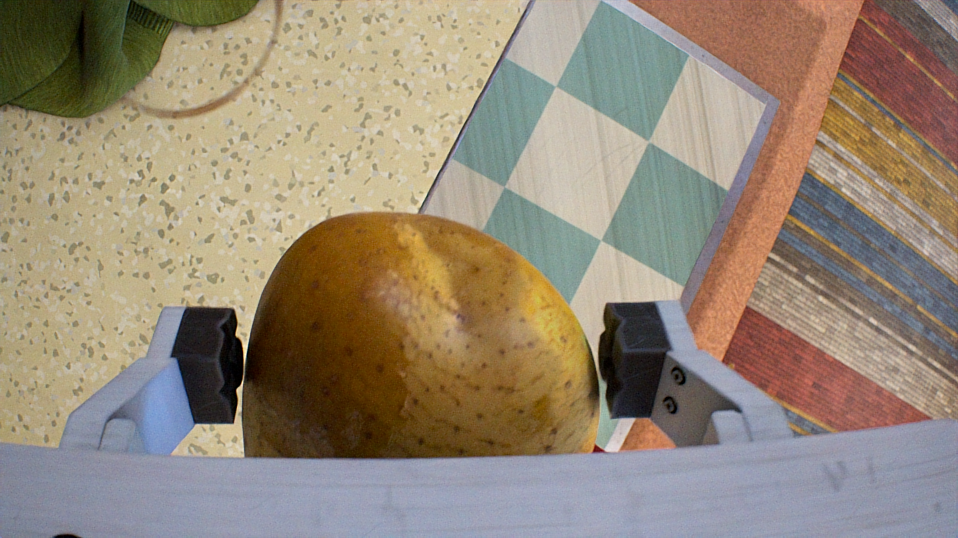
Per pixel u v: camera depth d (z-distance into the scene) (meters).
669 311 0.163
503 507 0.112
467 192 1.297
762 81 1.401
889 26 1.458
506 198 1.310
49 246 0.353
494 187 1.306
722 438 0.134
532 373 0.152
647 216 1.359
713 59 1.377
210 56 0.367
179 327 0.153
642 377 0.157
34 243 0.351
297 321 0.149
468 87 0.392
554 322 0.159
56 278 0.354
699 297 1.385
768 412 0.139
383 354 0.146
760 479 0.117
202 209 0.368
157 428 0.146
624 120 1.347
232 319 0.160
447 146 0.391
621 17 1.342
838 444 0.123
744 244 1.400
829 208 1.431
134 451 0.129
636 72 1.349
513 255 0.171
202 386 0.151
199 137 0.367
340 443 0.149
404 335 0.147
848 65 1.436
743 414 0.138
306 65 0.376
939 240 1.493
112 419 0.131
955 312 1.509
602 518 0.111
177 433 0.152
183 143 0.366
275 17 0.372
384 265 0.152
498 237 1.309
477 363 0.150
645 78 1.353
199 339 0.151
